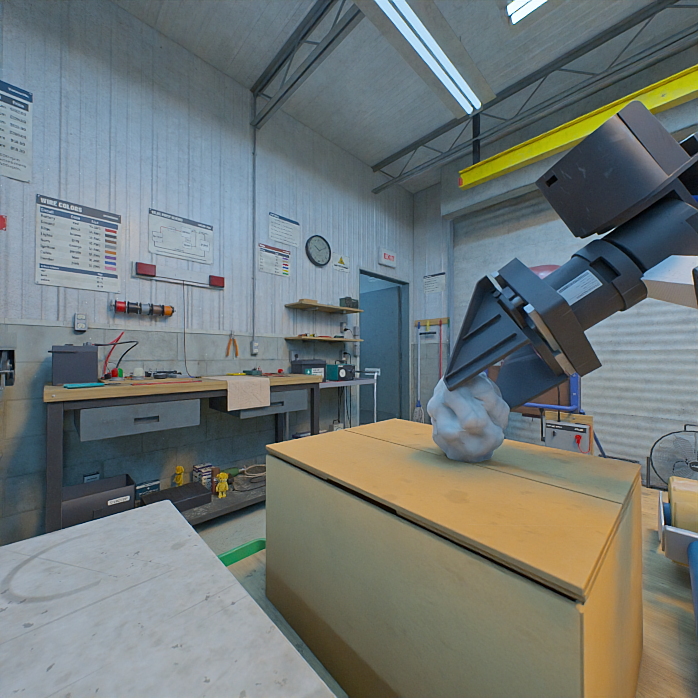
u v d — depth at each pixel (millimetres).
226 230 2478
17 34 1687
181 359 2235
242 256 2569
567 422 1857
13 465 1659
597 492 209
